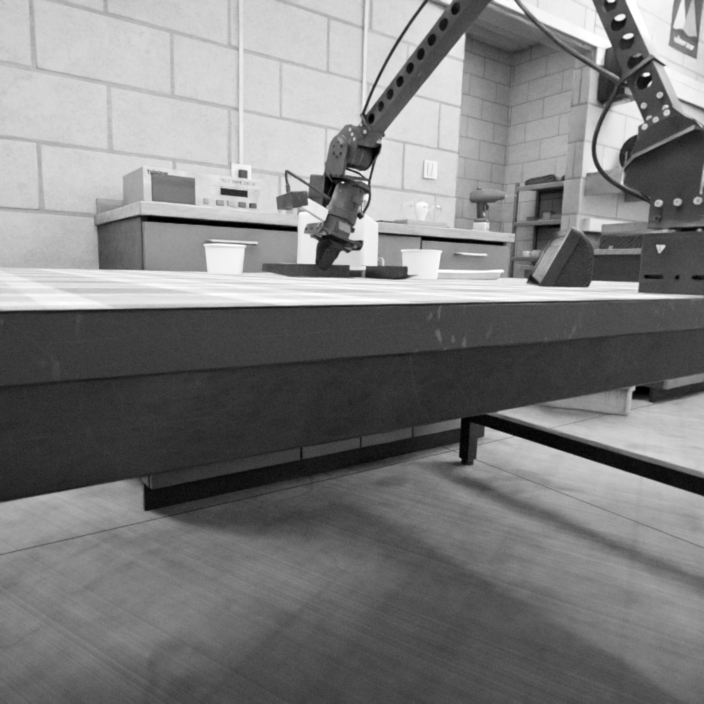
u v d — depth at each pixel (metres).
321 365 0.300
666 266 0.605
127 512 1.650
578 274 0.784
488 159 6.542
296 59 2.309
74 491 1.790
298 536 1.532
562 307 0.399
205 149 2.146
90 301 0.262
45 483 0.230
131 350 0.233
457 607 1.228
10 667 1.008
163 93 2.032
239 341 0.260
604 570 1.398
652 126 0.603
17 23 1.753
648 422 2.830
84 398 0.234
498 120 6.548
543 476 2.037
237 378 0.273
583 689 0.994
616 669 1.047
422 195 2.800
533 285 0.874
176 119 2.069
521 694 0.979
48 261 1.893
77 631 1.112
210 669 1.018
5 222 1.807
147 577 1.311
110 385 0.239
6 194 1.797
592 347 0.445
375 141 1.007
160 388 0.252
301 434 0.299
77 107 1.880
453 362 0.357
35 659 1.030
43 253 1.881
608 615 1.213
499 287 0.705
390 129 2.631
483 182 6.548
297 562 1.397
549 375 0.418
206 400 0.265
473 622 1.176
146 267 1.499
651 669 1.050
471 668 1.039
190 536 1.515
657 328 0.480
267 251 1.697
